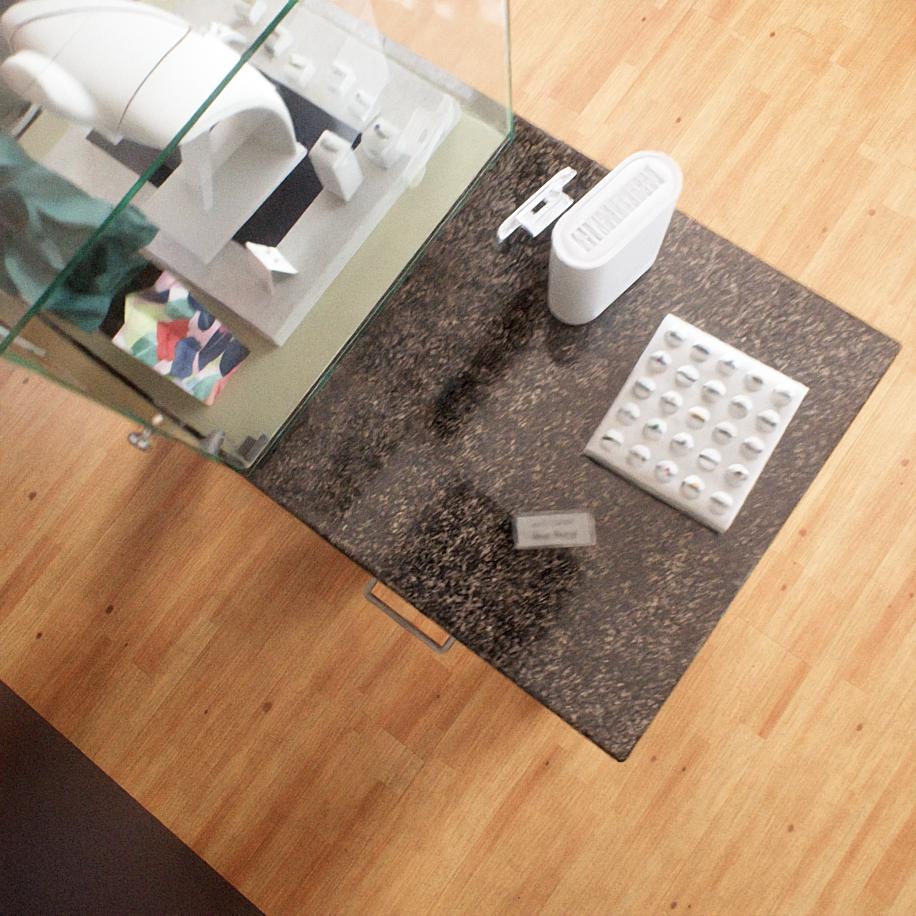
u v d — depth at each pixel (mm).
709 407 892
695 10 2064
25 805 1493
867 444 1802
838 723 1688
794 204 1933
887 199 1916
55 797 1579
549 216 954
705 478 876
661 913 1642
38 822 1474
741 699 1714
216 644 1831
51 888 1340
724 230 1934
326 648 1808
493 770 1726
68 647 1858
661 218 819
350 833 1723
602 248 797
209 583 1861
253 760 1771
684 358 906
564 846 1683
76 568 1895
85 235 668
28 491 1945
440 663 1781
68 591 1885
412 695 1772
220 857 1735
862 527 1766
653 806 1685
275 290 942
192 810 1760
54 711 1830
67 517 1923
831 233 1911
